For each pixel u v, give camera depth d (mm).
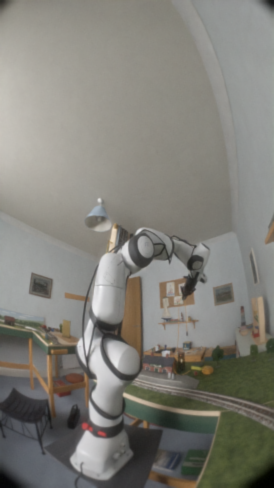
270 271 789
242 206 1424
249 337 932
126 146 1162
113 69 637
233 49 263
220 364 674
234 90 509
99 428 230
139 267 491
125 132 1049
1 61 298
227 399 315
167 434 773
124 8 291
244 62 261
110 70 641
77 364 2258
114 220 2152
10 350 1389
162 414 392
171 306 2915
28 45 326
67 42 423
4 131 790
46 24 259
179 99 799
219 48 355
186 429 304
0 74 378
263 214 785
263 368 381
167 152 1206
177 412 363
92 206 1858
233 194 1567
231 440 122
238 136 811
